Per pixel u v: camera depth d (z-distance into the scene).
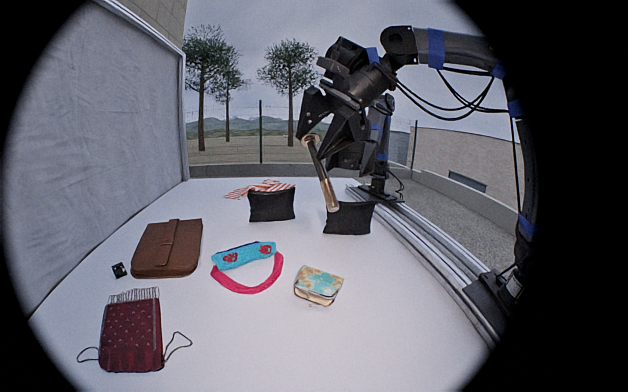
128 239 0.452
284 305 0.287
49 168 0.223
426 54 0.152
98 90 0.344
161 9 0.670
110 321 0.191
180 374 0.153
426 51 0.146
